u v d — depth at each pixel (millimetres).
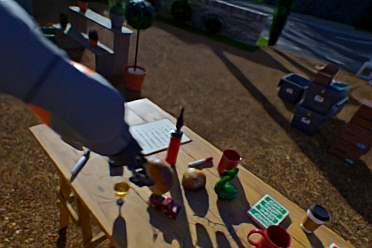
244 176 1076
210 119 2977
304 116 3083
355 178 2575
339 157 2832
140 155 628
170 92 3358
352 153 2725
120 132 473
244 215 897
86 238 1146
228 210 900
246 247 790
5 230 1413
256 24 6616
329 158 2795
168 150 986
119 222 769
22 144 1979
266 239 730
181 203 880
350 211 2140
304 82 4229
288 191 2181
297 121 3173
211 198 930
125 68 3078
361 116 2558
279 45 7968
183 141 1185
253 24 6641
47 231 1446
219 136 2692
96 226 1536
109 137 416
